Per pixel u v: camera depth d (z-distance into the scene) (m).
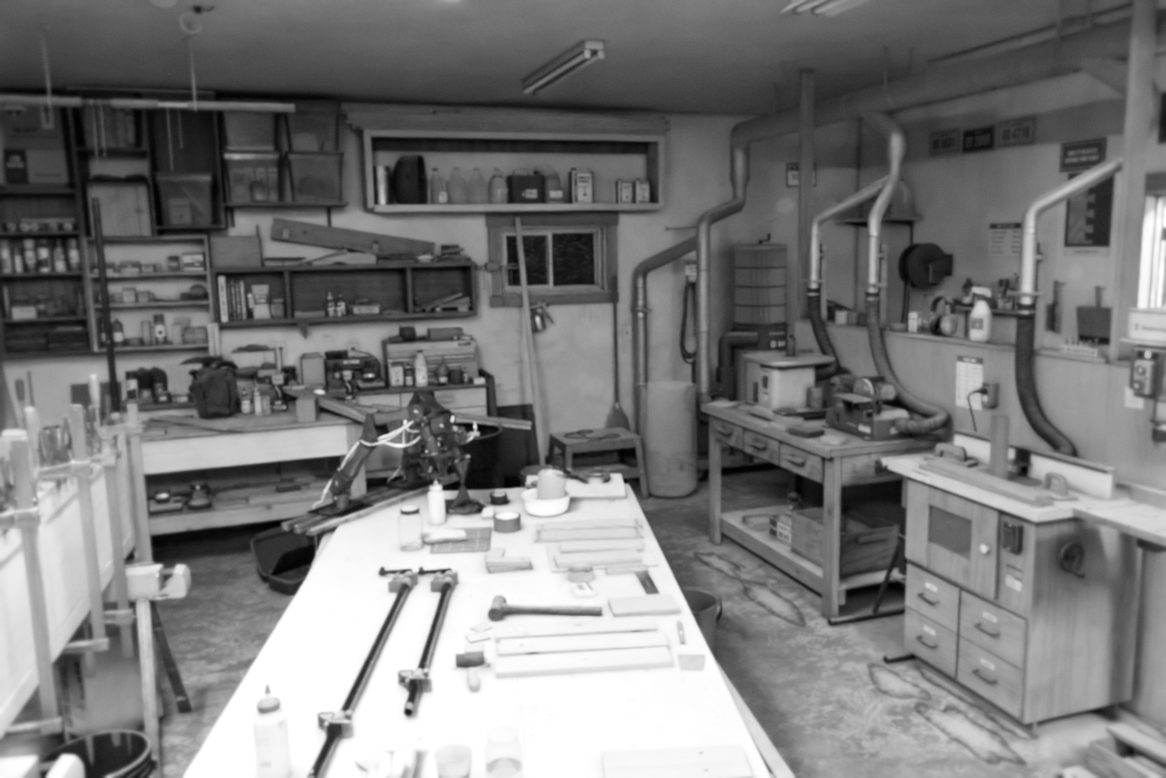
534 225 6.922
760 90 6.215
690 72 5.499
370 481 6.814
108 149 5.615
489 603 2.869
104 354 6.125
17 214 5.849
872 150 7.583
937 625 3.763
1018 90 6.081
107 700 3.465
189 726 3.621
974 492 3.441
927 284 6.768
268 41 4.457
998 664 3.449
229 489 5.646
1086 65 3.739
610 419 7.277
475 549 3.371
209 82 5.516
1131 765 2.931
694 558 5.421
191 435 5.112
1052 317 5.830
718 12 4.063
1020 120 6.077
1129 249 3.497
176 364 6.276
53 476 2.629
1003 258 6.307
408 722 2.162
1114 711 3.526
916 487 3.829
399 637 2.633
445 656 2.505
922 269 6.740
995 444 3.538
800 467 4.614
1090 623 3.408
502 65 5.170
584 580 3.024
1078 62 3.777
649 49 4.817
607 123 6.720
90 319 5.847
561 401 7.209
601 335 7.239
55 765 2.118
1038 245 3.841
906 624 3.954
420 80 5.588
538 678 2.368
